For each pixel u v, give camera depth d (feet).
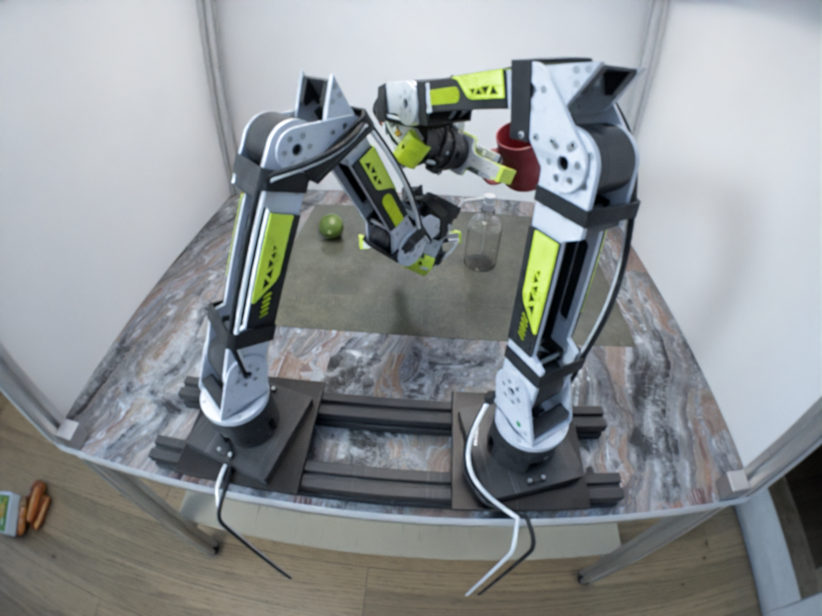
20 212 1.431
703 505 1.589
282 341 2.375
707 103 2.127
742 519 3.437
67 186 1.747
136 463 1.680
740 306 1.917
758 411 1.676
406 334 2.452
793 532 2.417
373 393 2.118
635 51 2.772
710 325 2.201
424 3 2.713
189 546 3.332
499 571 3.364
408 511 1.636
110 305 2.243
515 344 1.347
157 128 2.509
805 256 1.407
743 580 2.928
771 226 1.652
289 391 1.863
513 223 3.527
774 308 1.631
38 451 3.784
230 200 3.785
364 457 1.831
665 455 1.815
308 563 3.367
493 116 3.338
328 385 2.145
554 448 1.478
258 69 3.114
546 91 0.849
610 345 2.418
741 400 1.831
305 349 2.335
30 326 1.563
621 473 1.756
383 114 1.562
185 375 2.132
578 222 0.926
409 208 2.015
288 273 2.879
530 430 1.390
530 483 1.528
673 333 2.514
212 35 2.771
